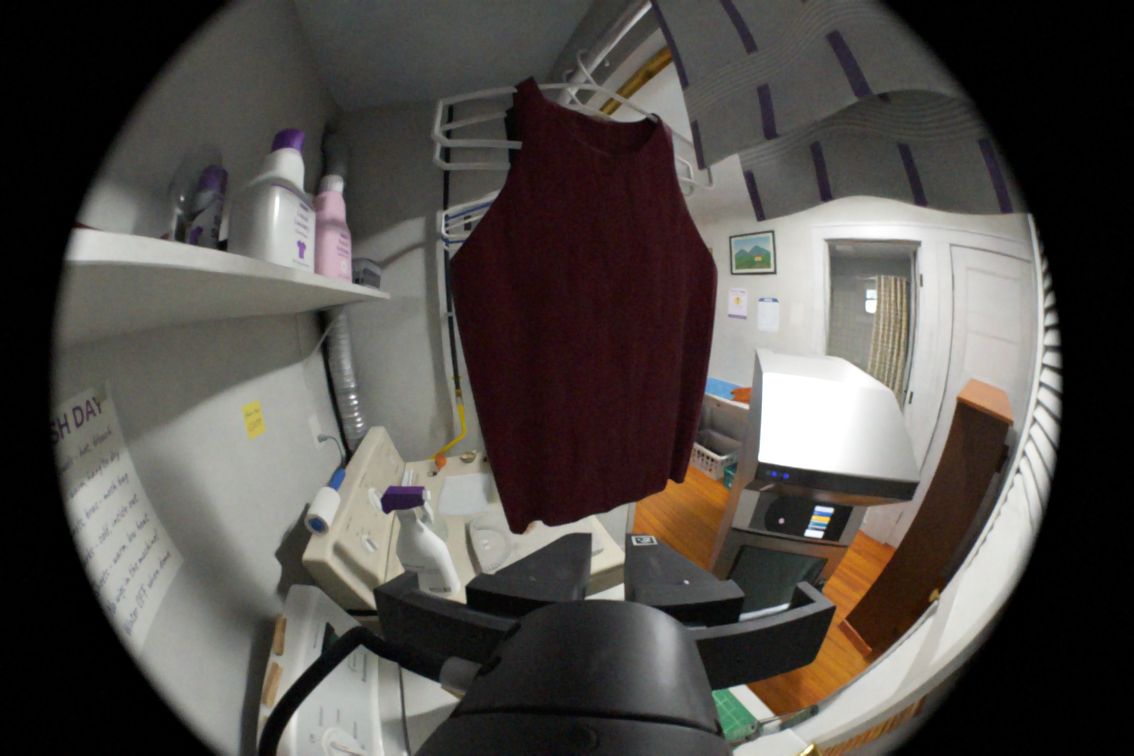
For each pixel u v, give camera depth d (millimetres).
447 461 1050
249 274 165
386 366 1019
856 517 565
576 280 313
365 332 961
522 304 309
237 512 296
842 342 3154
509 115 283
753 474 633
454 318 1070
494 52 557
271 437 482
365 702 190
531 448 362
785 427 628
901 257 1736
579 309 322
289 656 151
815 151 91
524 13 375
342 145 651
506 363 316
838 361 969
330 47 277
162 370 157
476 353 296
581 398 346
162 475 130
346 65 398
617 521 1413
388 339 1000
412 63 520
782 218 1621
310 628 216
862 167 66
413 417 1099
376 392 1026
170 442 163
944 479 338
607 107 562
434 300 1028
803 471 520
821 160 89
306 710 94
